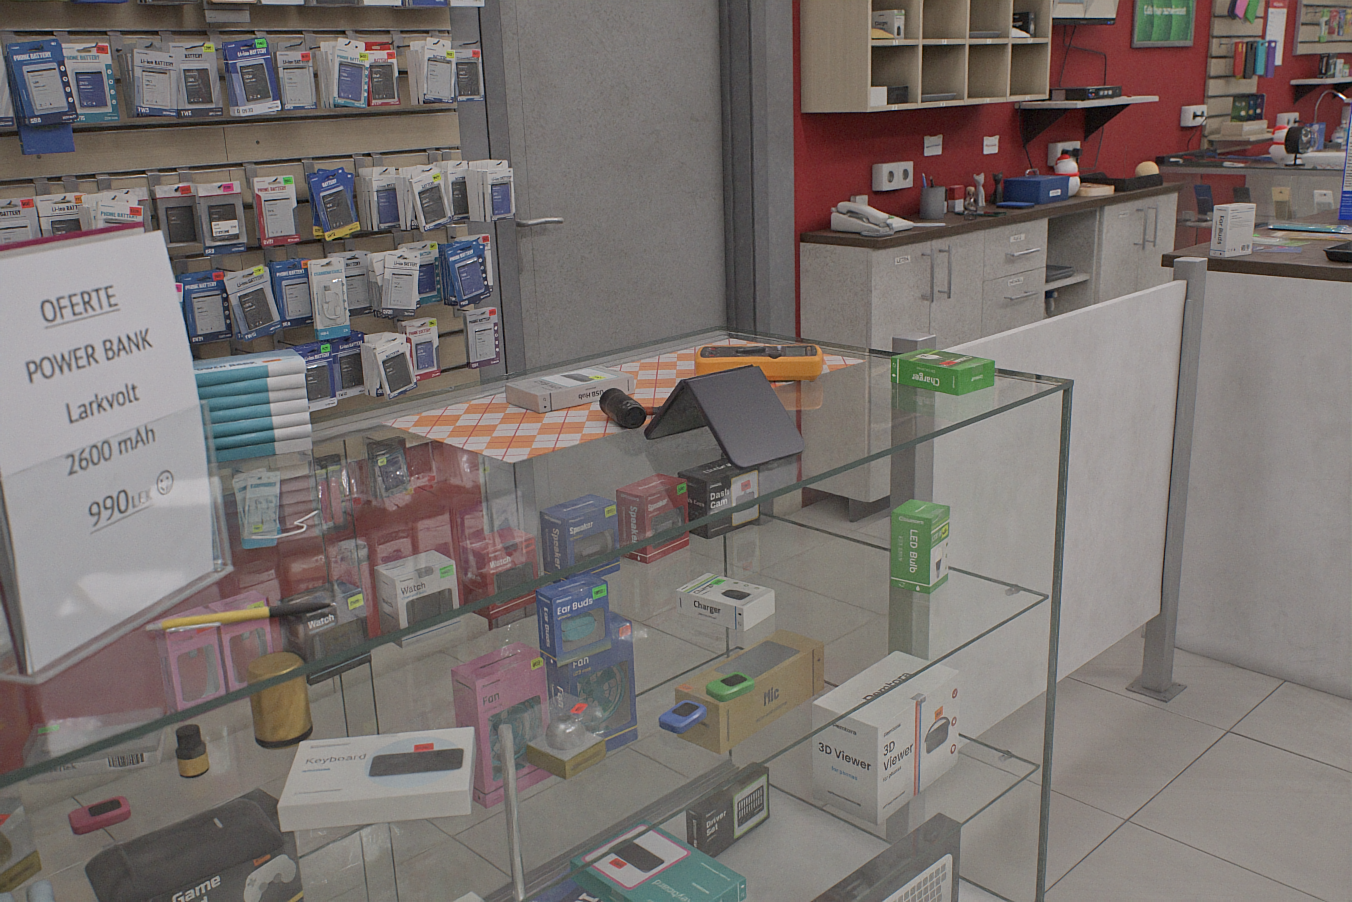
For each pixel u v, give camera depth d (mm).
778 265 3814
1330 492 2705
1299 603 2808
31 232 2229
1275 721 2698
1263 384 2756
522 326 3181
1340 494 2691
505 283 3105
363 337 2739
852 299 3775
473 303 2818
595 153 3373
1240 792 2443
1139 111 5243
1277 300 2694
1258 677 2892
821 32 3647
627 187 3474
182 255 2522
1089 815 2386
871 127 4019
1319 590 2770
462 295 2782
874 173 4060
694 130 3613
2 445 870
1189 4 5367
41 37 2271
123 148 2406
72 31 2318
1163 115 5399
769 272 3791
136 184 2435
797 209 3839
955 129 4343
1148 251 4922
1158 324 2505
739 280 3789
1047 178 4431
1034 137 4628
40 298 903
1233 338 2780
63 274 924
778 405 1402
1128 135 5214
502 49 2989
